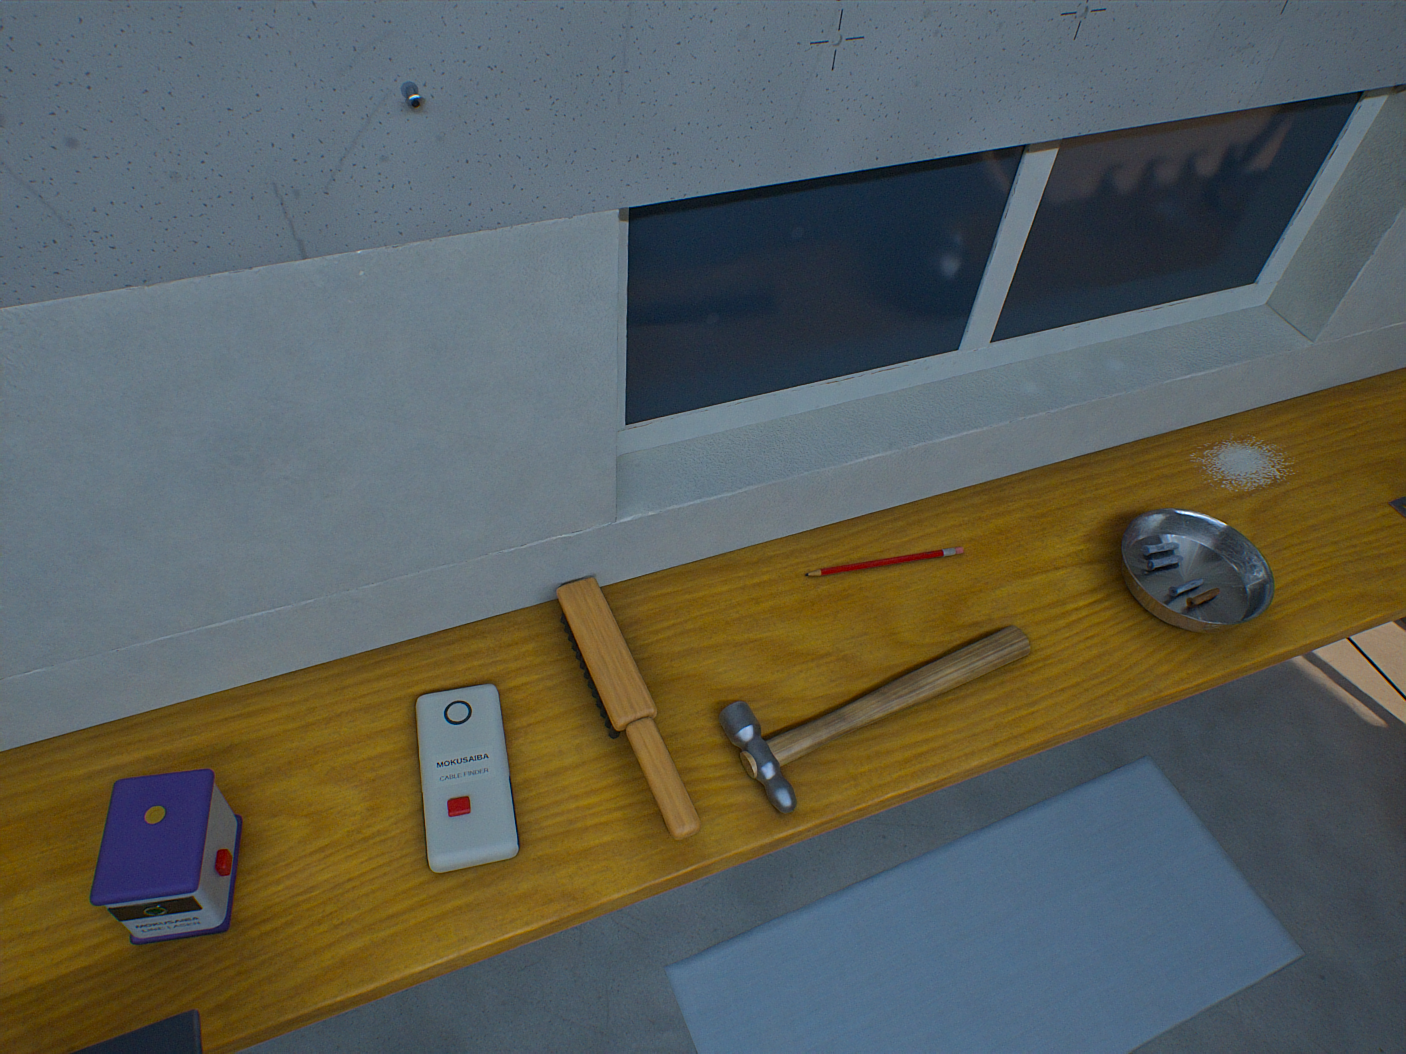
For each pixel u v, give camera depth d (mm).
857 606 1017
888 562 1050
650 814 858
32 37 501
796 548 1062
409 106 579
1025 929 1699
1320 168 1105
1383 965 1702
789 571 1041
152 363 653
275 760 867
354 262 655
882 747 914
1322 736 1989
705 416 1013
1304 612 1051
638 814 857
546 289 728
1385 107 1061
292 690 913
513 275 709
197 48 532
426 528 859
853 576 1042
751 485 993
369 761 873
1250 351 1188
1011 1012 1611
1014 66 742
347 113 585
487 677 935
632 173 686
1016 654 969
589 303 752
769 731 917
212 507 756
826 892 1720
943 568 1057
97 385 649
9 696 817
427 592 920
